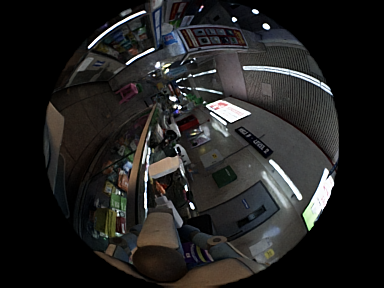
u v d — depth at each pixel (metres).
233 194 1.673
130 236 0.052
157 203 0.197
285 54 0.802
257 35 1.007
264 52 1.538
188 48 1.323
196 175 2.384
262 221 0.948
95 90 0.846
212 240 0.059
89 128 0.711
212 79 6.799
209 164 2.326
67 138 0.322
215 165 2.345
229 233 1.058
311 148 1.148
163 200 0.198
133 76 1.485
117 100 1.581
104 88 1.114
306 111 1.260
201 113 5.057
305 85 0.835
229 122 3.567
